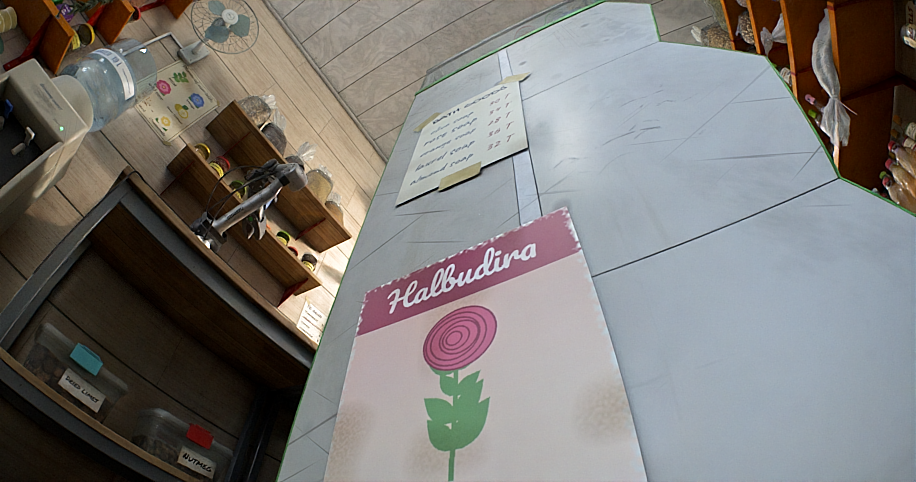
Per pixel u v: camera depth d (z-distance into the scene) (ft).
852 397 0.299
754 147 0.649
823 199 0.484
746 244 0.534
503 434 0.549
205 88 5.854
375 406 0.726
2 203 1.997
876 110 3.319
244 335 4.195
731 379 0.420
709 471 0.361
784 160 0.583
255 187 4.465
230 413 4.485
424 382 0.707
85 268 3.387
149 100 4.746
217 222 3.796
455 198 1.153
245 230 4.717
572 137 1.047
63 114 2.535
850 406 0.295
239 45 6.949
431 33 8.621
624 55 1.258
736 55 0.890
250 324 3.680
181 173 4.647
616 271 0.658
